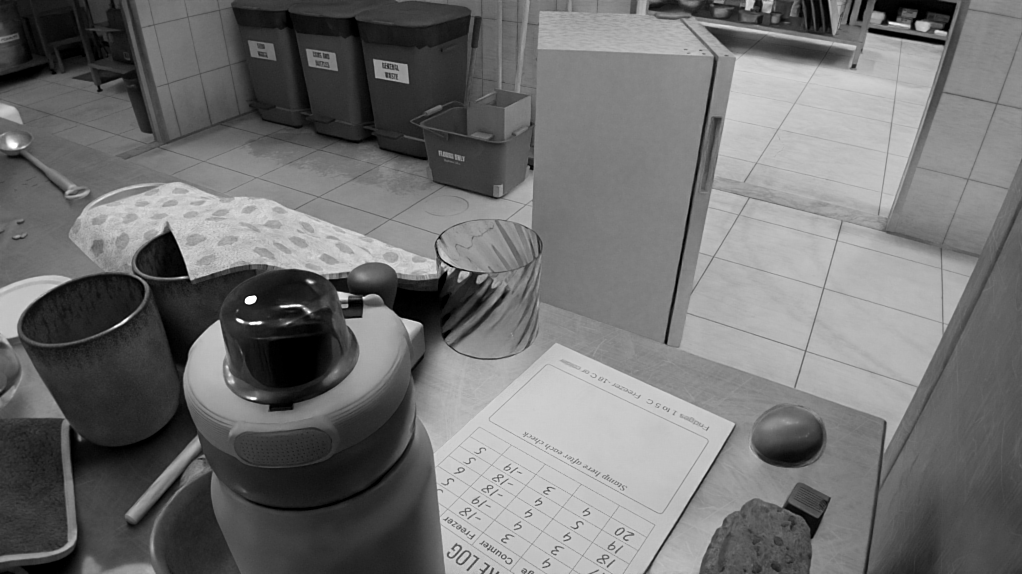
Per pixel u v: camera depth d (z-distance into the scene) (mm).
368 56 2860
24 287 552
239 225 450
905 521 397
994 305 358
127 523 356
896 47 5625
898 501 434
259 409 156
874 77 4625
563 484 383
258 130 3383
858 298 2110
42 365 349
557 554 343
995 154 2172
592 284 1746
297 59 3201
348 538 177
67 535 334
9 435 378
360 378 167
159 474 387
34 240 635
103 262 534
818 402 452
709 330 1952
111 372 362
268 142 3232
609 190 1587
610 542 349
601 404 441
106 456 397
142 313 372
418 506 194
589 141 1518
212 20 3236
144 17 2907
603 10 2685
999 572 230
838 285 2177
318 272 448
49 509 351
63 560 332
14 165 808
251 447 153
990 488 272
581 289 1757
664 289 1745
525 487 381
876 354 1859
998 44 2007
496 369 480
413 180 2844
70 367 348
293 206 2618
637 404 442
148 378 385
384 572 191
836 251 2376
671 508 369
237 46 3423
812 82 4408
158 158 3059
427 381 467
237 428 152
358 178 2857
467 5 3005
